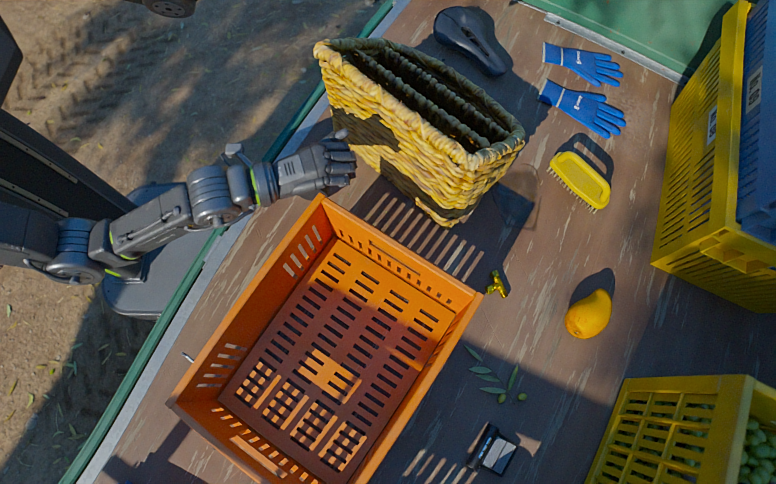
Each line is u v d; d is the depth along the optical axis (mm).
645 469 509
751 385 409
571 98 894
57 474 1130
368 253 724
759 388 408
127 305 1088
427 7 1006
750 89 580
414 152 642
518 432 665
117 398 678
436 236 785
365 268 745
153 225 505
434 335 706
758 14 640
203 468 629
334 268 760
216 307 729
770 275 584
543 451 653
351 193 813
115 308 1084
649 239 793
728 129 571
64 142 1568
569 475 638
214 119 1604
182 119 1606
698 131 716
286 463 591
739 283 659
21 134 683
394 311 719
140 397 665
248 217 791
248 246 771
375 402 680
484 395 687
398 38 961
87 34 1799
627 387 662
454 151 551
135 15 1846
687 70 936
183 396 531
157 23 1821
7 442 1158
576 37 988
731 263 579
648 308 743
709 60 756
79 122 1606
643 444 543
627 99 921
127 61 1732
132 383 692
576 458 648
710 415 446
